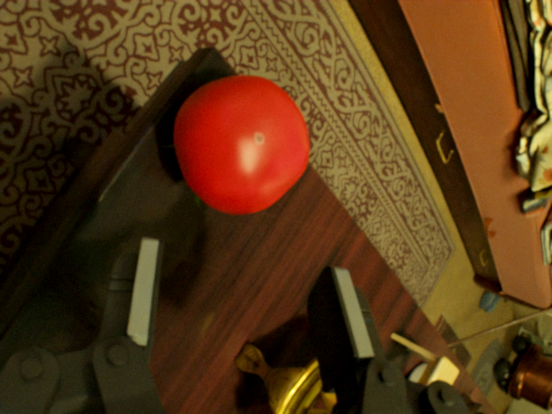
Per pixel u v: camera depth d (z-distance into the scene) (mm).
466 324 2343
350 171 1245
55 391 82
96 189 198
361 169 1276
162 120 205
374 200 1362
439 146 1310
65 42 669
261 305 285
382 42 1103
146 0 737
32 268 196
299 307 312
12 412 73
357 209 1315
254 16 895
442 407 106
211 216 240
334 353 125
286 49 976
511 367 3003
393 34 1049
